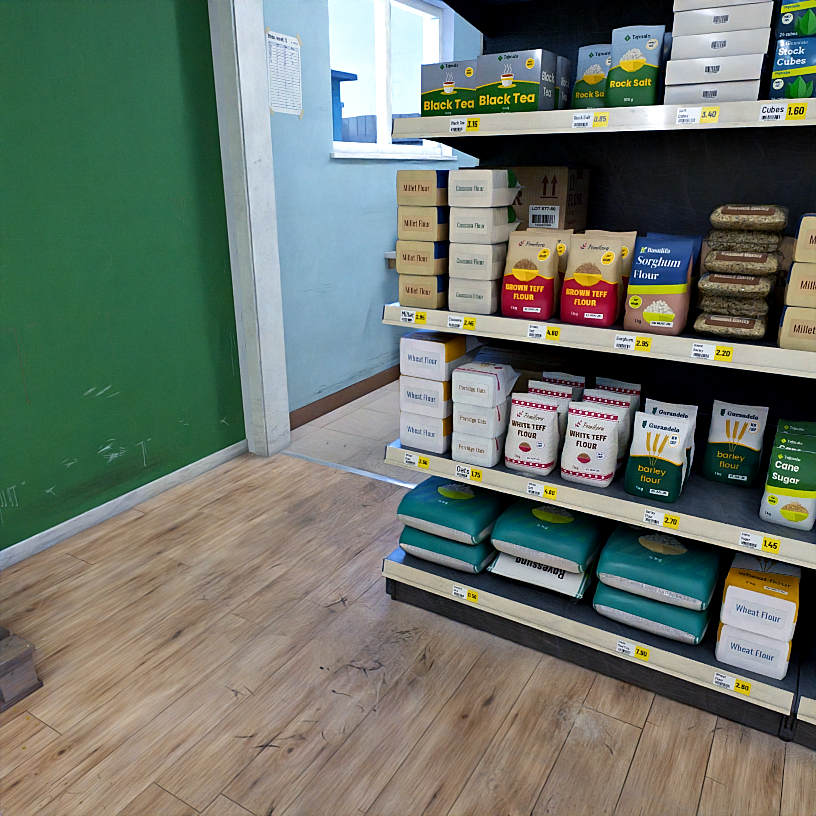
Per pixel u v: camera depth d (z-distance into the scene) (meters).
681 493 1.506
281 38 2.761
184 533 2.320
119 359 2.360
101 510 2.386
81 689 1.623
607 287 1.394
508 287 1.497
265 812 1.310
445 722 1.522
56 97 2.020
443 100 1.572
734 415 1.527
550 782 1.372
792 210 1.622
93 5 2.070
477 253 1.510
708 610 1.528
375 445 3.054
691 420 1.510
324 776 1.387
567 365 1.956
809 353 1.203
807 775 1.384
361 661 1.711
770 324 1.434
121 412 2.403
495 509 1.800
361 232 3.465
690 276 1.329
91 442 2.320
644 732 1.492
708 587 1.463
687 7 1.208
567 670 1.677
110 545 2.248
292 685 1.633
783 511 1.358
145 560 2.160
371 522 2.387
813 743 1.426
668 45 1.336
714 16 1.194
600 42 1.733
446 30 3.932
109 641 1.789
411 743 1.466
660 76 1.295
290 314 3.098
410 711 1.553
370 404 3.588
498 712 1.549
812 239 1.169
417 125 1.516
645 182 1.772
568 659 1.689
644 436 1.459
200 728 1.508
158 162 2.361
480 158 1.947
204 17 2.424
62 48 2.011
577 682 1.637
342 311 3.439
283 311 3.053
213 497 2.575
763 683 1.404
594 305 1.418
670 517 1.420
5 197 1.944
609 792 1.349
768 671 1.425
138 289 2.378
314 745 1.462
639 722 1.518
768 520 1.382
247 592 1.994
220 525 2.371
